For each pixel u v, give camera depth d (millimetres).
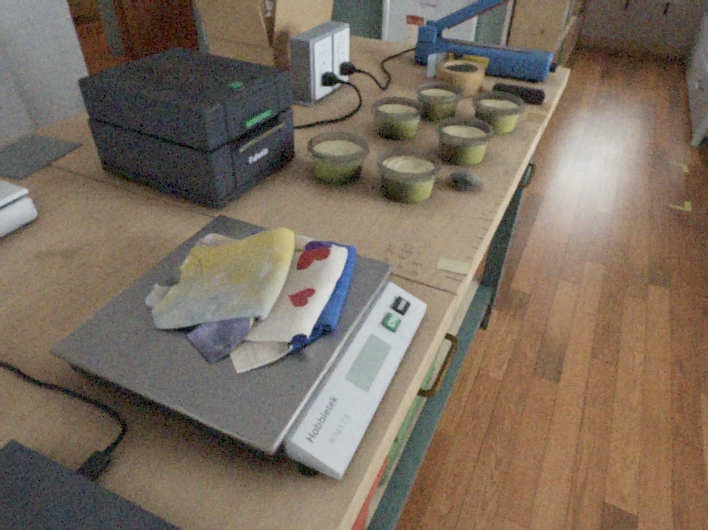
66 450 430
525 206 2493
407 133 931
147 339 474
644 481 1373
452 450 1433
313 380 440
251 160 754
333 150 808
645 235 2315
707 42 3642
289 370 449
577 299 1955
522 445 1451
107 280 605
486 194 787
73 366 479
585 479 1373
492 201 771
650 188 2666
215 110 653
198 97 671
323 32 1042
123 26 4064
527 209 2471
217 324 475
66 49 2211
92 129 763
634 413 1546
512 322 1847
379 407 471
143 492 402
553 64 1198
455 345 702
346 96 1112
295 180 809
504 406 1556
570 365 1692
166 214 722
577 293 1983
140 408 464
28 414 457
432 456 1417
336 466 405
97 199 750
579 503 1321
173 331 483
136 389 430
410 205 756
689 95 3671
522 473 1383
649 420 1527
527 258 2156
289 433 410
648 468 1403
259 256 525
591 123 3347
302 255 534
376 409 469
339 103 1078
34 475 388
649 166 2868
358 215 731
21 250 648
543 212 2453
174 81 716
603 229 2346
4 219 658
